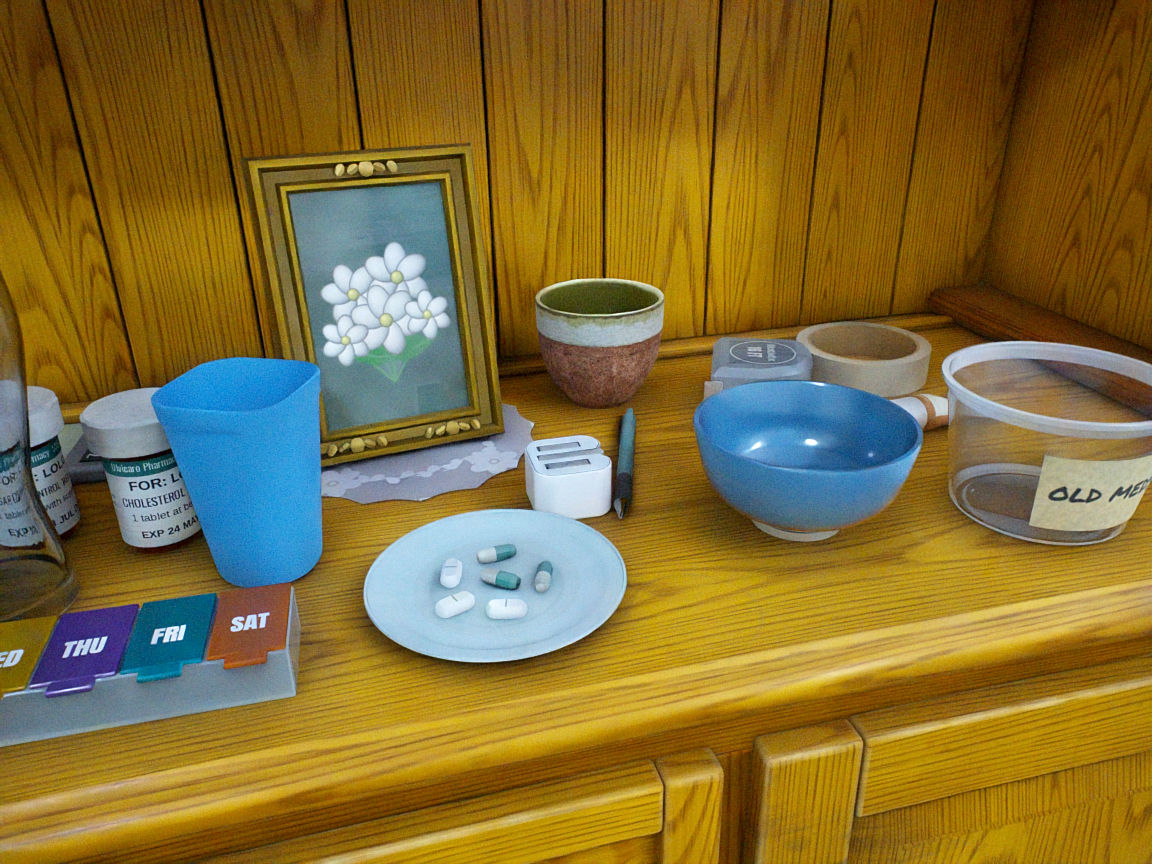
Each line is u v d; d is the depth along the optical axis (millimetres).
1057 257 733
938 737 452
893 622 417
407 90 630
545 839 409
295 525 434
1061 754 483
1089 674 481
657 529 491
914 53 715
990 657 418
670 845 433
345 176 525
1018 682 476
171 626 379
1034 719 465
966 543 475
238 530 425
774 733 445
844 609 426
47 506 476
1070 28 696
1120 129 663
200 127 607
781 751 434
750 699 389
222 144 614
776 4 672
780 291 770
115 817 333
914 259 791
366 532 493
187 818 337
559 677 385
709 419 502
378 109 630
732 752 448
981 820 495
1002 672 474
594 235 707
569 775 424
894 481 441
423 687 381
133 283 635
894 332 702
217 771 346
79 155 596
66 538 492
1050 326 712
